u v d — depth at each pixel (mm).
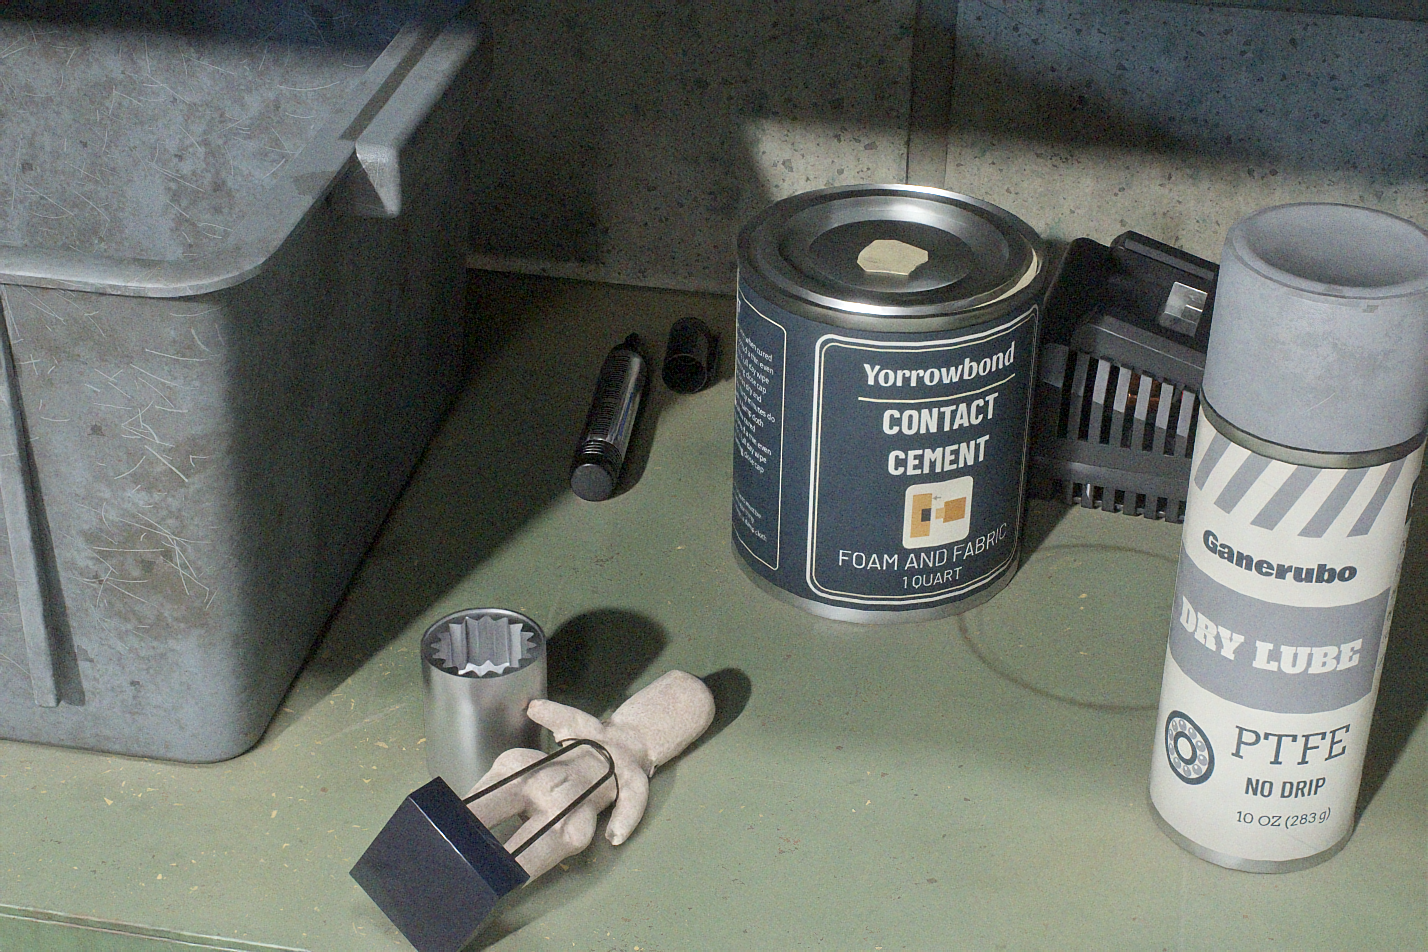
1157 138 1026
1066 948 720
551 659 843
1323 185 1022
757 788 783
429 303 925
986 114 1036
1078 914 733
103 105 986
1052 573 895
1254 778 733
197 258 680
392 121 767
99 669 768
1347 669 715
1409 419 675
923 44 1031
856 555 850
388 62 810
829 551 852
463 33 834
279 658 800
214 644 757
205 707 770
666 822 768
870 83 1039
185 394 702
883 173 1059
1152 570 898
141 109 983
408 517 922
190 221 1002
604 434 940
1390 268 665
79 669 769
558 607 871
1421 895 743
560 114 1075
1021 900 739
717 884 743
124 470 720
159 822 764
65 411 711
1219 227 1041
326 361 799
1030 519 927
